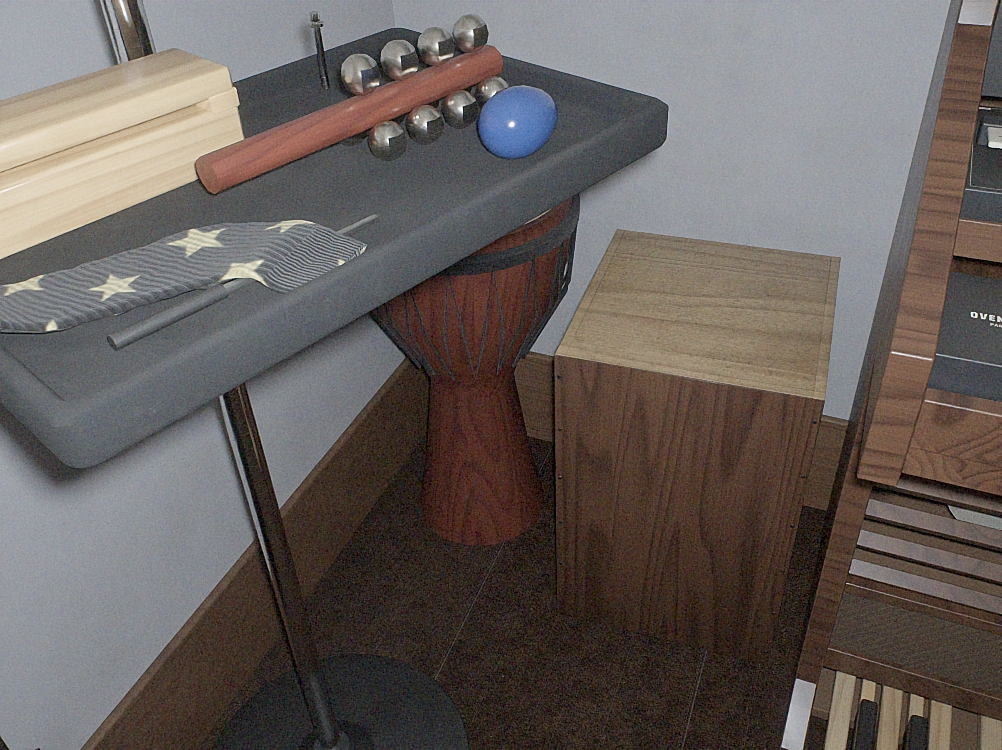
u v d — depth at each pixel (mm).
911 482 937
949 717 1119
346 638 1346
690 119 1225
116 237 520
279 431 1258
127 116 524
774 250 1236
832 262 1206
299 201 546
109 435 382
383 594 1407
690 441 1078
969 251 684
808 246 1263
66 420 368
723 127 1213
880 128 1136
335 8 1175
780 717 1219
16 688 916
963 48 726
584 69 1243
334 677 1271
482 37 617
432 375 1331
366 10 1241
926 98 1096
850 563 1008
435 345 1206
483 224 505
